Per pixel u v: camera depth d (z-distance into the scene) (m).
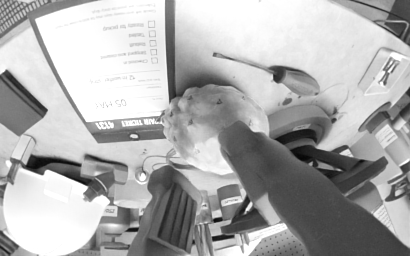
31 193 0.131
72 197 0.178
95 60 0.099
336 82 0.176
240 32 0.110
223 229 0.185
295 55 0.134
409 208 0.459
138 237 0.052
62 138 0.159
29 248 0.105
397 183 0.335
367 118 0.305
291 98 0.186
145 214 0.063
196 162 0.116
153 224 0.053
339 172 0.167
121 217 0.372
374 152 0.410
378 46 0.124
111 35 0.088
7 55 0.058
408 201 0.490
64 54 0.084
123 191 0.278
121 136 0.182
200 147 0.104
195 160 0.116
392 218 0.462
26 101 0.090
